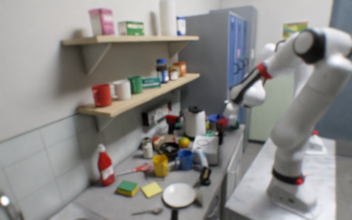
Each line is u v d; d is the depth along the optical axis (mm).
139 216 812
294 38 742
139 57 1284
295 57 757
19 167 714
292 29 2442
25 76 709
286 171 810
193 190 915
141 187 983
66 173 888
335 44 620
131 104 923
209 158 1110
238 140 1414
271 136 753
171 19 1291
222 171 1066
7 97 666
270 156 1203
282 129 715
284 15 2435
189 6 1869
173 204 845
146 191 939
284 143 714
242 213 817
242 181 1005
